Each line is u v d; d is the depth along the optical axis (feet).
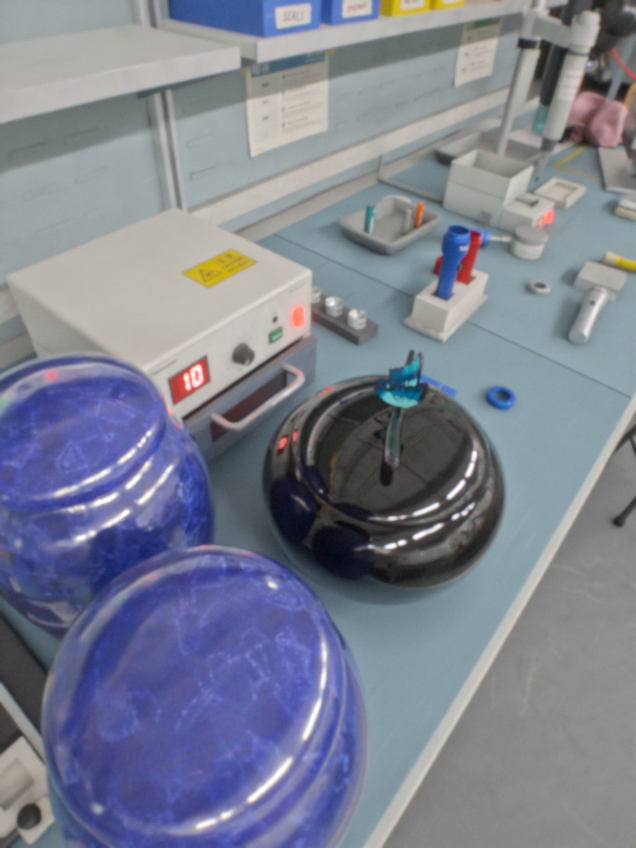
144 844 0.578
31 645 1.484
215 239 2.011
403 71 3.638
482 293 2.840
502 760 3.530
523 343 2.584
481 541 1.326
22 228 2.168
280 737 0.633
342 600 1.622
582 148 4.705
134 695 0.641
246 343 1.776
